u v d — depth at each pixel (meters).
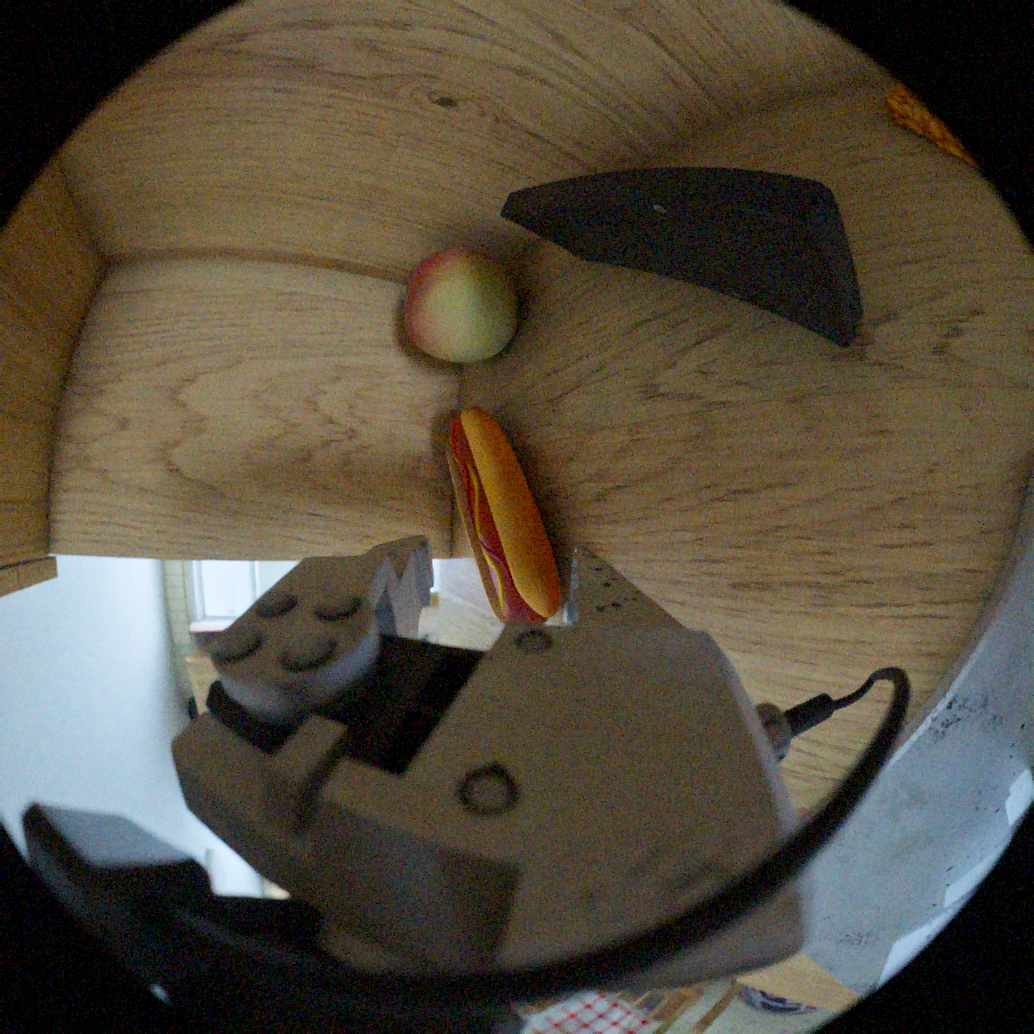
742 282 0.074
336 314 0.218
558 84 0.064
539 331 0.191
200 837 1.119
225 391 0.178
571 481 0.169
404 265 0.219
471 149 0.111
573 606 0.065
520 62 0.052
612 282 0.141
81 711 0.517
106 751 0.593
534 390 0.195
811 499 0.078
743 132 0.058
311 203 0.132
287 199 0.121
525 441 0.202
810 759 0.065
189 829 1.036
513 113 0.085
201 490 0.174
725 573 0.103
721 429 0.103
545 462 0.186
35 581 0.069
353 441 0.237
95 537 0.119
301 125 0.068
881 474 0.058
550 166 0.123
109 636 0.953
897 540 0.053
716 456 0.106
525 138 0.103
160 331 0.136
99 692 0.719
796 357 0.077
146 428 0.143
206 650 2.011
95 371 0.104
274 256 0.173
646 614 0.056
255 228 0.136
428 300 0.171
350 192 0.132
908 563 0.050
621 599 0.063
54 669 0.413
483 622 0.240
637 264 0.117
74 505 0.105
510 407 0.216
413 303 0.180
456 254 0.166
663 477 0.125
